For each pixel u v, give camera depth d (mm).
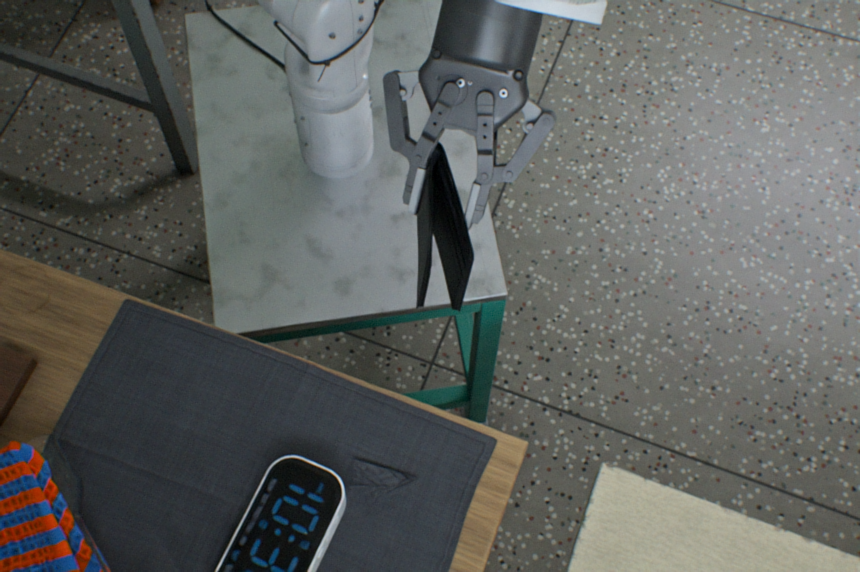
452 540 1046
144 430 1091
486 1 796
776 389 1892
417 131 1430
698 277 1977
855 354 1918
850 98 2128
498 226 2020
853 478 1830
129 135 2100
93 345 1129
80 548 1018
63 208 2037
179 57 2172
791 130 2100
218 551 1043
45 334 1134
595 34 2192
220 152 1417
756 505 1812
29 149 2088
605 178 2060
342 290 1338
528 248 2002
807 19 2202
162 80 1811
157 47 1756
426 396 1672
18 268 1164
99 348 1126
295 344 1927
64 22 2205
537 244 2005
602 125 2107
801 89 2137
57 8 2219
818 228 2016
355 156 1369
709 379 1899
